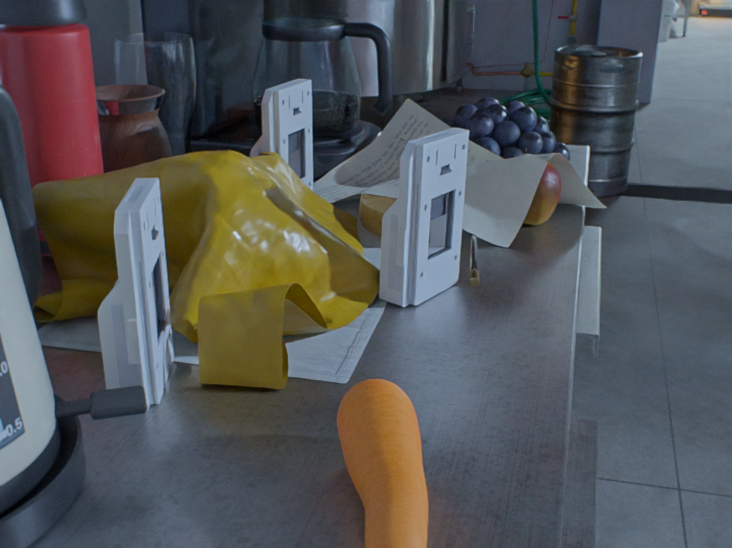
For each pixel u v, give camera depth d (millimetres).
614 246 3464
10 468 452
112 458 529
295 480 510
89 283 698
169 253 725
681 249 3440
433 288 743
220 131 1114
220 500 493
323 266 706
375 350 657
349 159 1046
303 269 697
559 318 710
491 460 530
